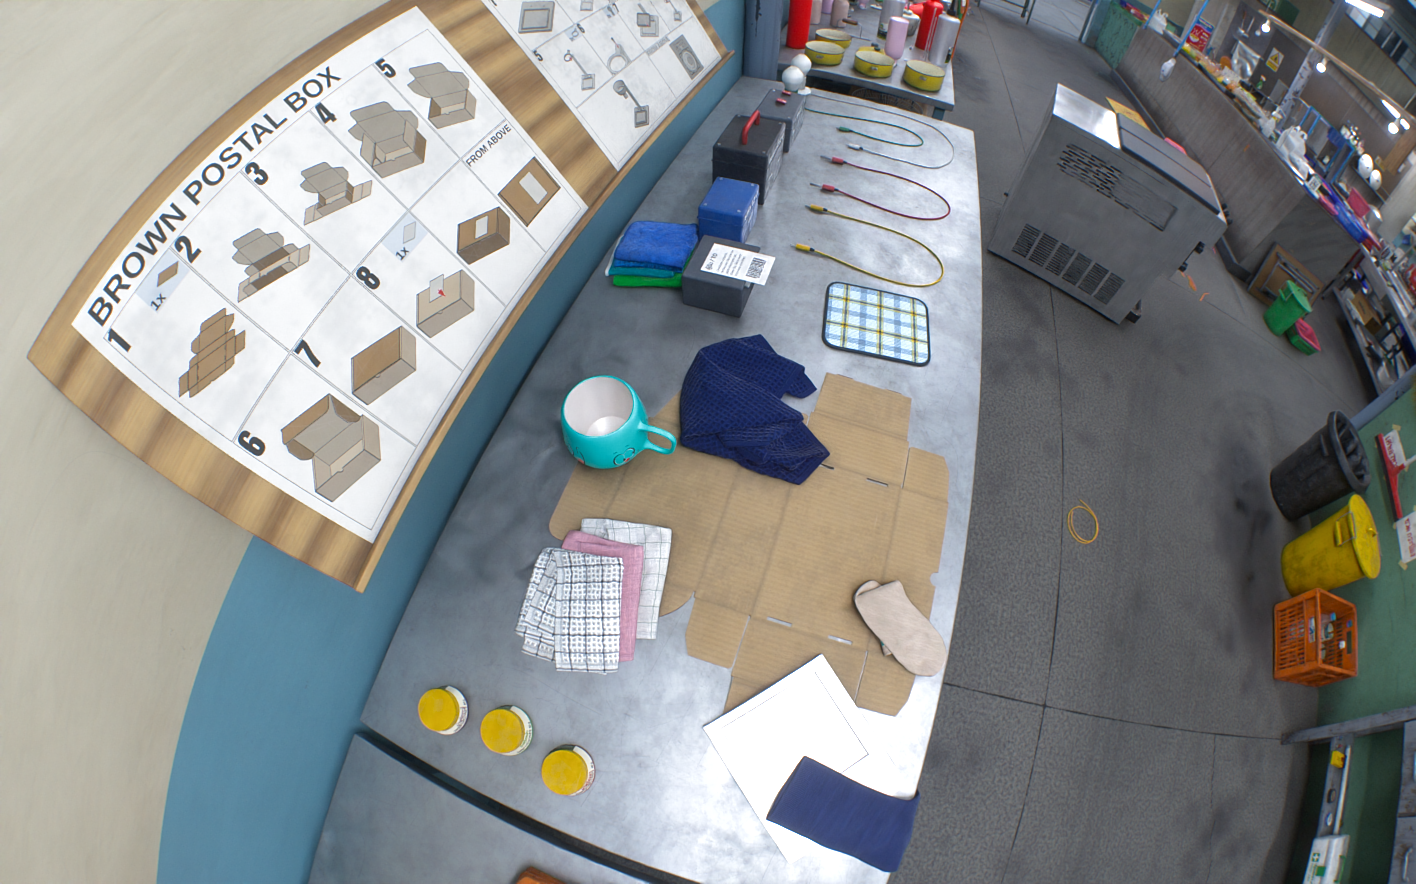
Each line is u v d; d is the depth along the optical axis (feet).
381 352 1.192
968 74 10.730
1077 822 3.649
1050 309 6.592
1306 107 7.930
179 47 0.501
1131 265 5.590
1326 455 3.970
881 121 4.122
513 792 1.831
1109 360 6.203
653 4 1.957
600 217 3.072
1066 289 6.617
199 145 0.693
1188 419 5.785
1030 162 5.477
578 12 1.606
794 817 1.741
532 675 2.062
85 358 0.550
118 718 0.725
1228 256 7.594
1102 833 3.547
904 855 3.688
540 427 2.608
